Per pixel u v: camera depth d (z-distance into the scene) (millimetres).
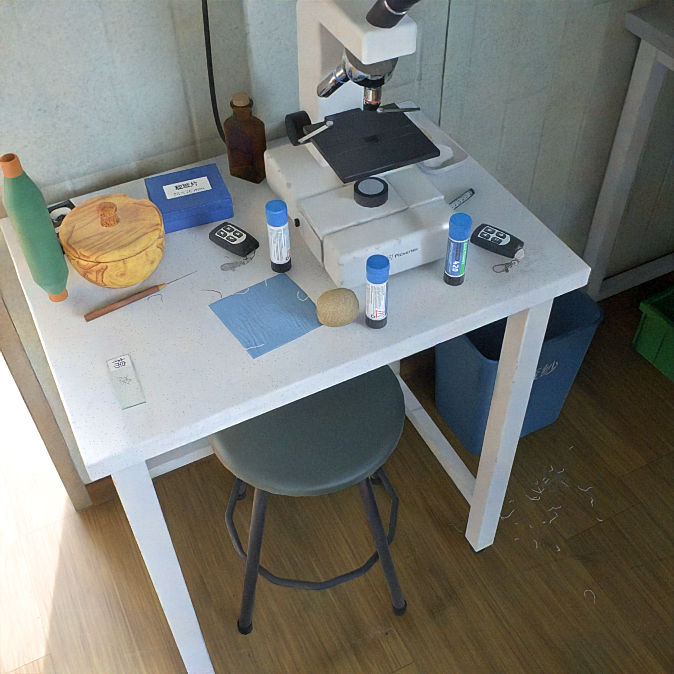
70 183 1168
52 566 1576
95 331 961
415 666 1436
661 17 1371
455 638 1469
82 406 885
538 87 1470
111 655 1456
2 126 1067
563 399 1726
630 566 1560
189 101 1169
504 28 1345
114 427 865
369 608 1510
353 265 965
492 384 1533
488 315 988
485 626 1483
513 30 1356
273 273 1026
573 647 1455
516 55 1396
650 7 1396
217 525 1632
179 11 1075
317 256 1016
